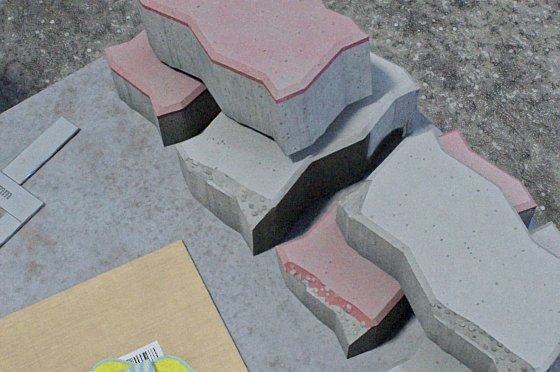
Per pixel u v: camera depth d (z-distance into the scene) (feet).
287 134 2.731
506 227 2.562
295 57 2.687
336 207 2.838
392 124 3.115
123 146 3.218
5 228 3.035
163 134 3.150
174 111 3.071
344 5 7.074
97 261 2.981
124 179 3.146
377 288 2.689
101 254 2.994
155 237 3.023
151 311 2.868
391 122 3.094
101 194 3.116
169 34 2.976
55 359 2.792
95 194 3.116
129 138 3.236
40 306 2.886
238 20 2.819
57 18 7.073
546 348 2.371
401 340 2.812
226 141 2.899
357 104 2.963
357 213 2.615
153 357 2.788
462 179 2.648
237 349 2.809
